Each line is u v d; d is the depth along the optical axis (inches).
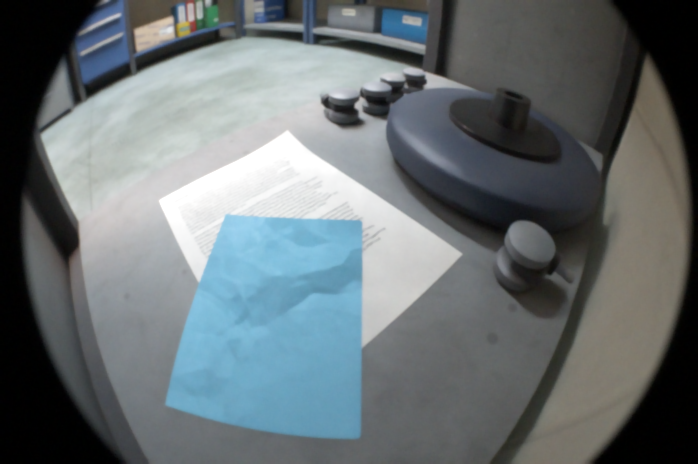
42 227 8.45
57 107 45.12
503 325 9.05
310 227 12.08
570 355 9.04
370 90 18.90
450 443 6.30
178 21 71.25
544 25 19.10
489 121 14.17
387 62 56.25
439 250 11.46
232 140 17.31
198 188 13.78
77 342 7.62
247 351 8.17
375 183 14.39
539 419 7.44
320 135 17.71
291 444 6.26
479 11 22.95
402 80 20.92
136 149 30.31
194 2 71.48
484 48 25.08
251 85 44.58
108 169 27.26
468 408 7.05
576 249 11.61
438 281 10.43
